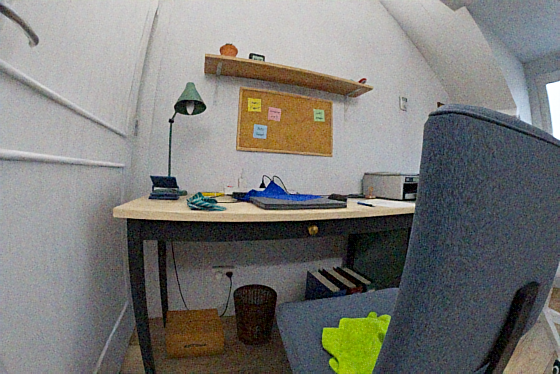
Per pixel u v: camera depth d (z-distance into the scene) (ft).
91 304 1.753
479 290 0.483
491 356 0.578
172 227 2.027
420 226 0.520
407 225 2.880
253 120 4.132
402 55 5.439
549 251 0.572
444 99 5.956
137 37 2.898
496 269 0.489
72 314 1.367
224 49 3.597
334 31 4.782
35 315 0.908
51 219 1.275
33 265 1.003
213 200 2.516
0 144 0.764
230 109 4.052
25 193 0.992
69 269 1.458
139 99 3.585
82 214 1.788
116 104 2.547
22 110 0.920
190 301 3.721
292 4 4.496
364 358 1.113
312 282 3.756
